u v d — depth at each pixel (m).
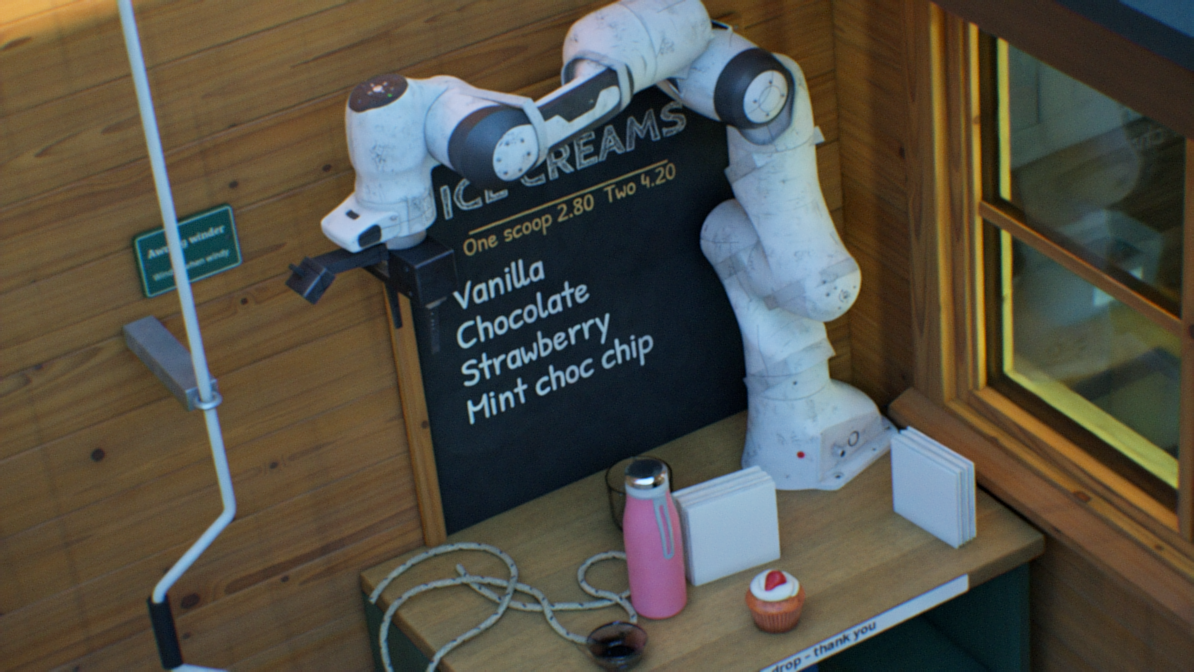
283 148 3.370
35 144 3.190
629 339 3.787
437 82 3.199
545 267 3.654
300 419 3.564
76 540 3.462
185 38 3.233
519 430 3.754
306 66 3.337
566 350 3.736
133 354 3.386
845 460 3.815
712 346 3.874
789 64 3.498
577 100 3.201
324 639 3.747
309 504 3.632
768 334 3.691
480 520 3.788
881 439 3.854
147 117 3.013
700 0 3.609
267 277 3.441
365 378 3.590
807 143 3.534
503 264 3.615
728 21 3.624
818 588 3.599
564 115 3.190
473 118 3.134
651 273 3.756
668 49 3.321
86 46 3.170
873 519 3.715
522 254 3.624
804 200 3.561
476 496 3.765
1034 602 3.845
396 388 3.624
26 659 3.501
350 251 3.218
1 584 3.431
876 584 3.596
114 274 3.322
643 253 3.733
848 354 4.038
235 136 3.327
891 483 3.780
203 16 3.233
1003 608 3.781
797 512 3.743
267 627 3.686
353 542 3.700
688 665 3.491
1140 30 2.611
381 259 3.237
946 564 3.618
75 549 3.467
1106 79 2.706
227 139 3.323
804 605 3.572
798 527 3.715
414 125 3.152
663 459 3.876
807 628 3.532
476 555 3.726
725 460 3.861
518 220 3.596
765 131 3.499
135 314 3.362
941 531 3.655
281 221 3.415
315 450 3.598
